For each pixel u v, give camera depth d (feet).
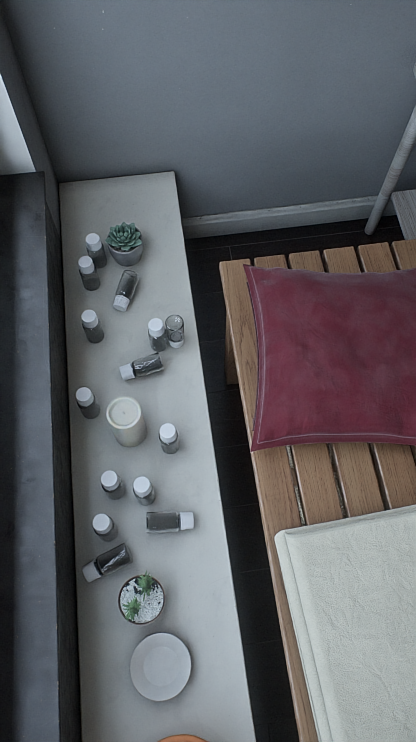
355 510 3.619
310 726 3.170
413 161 5.654
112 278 4.883
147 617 3.658
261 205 5.916
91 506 4.135
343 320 3.739
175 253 4.977
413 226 5.447
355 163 5.574
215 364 5.581
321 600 3.193
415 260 4.340
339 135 5.244
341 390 3.555
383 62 4.649
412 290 3.892
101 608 3.871
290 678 3.265
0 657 3.068
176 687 3.634
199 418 4.388
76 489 4.184
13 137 4.069
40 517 3.349
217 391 5.471
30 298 3.923
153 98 4.658
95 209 5.166
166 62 4.401
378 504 3.633
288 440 3.615
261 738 4.375
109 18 4.060
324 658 3.086
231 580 3.933
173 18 4.117
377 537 3.316
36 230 4.142
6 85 3.772
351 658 3.079
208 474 4.219
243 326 4.134
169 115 4.819
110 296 4.814
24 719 2.958
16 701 2.989
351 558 3.277
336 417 3.551
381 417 3.545
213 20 4.167
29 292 3.941
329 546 3.306
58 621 3.142
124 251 4.784
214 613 3.853
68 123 4.763
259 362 3.851
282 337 3.726
